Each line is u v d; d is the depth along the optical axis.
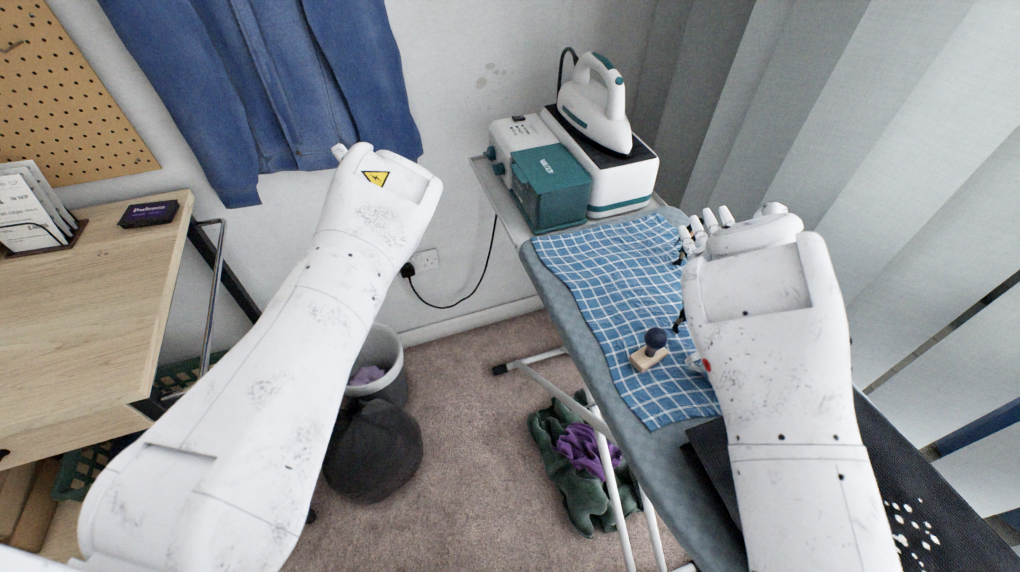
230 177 0.984
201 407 0.268
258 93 0.885
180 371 1.256
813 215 0.787
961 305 0.625
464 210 1.363
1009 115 0.509
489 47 1.031
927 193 0.603
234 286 1.200
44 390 0.664
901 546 0.466
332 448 1.168
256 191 1.025
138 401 0.708
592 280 0.802
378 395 1.392
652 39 0.995
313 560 1.258
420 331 1.709
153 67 0.796
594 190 0.905
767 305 0.302
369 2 0.830
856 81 0.629
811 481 0.254
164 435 0.259
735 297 0.314
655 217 0.918
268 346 0.295
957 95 0.539
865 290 0.672
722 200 0.929
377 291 0.367
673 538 1.285
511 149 0.970
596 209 0.936
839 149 0.697
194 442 0.250
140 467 0.248
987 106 0.520
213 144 0.917
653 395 0.646
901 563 0.456
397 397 1.490
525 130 1.020
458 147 1.196
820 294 0.277
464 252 1.495
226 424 0.256
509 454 1.458
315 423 0.297
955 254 0.580
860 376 0.791
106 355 0.706
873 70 0.612
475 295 1.683
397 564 1.249
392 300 1.547
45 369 0.689
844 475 0.252
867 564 0.235
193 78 0.820
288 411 0.276
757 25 0.740
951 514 0.492
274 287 1.331
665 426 0.614
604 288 0.790
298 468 0.279
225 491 0.230
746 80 0.824
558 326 0.747
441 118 1.119
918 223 0.626
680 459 0.583
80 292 0.800
